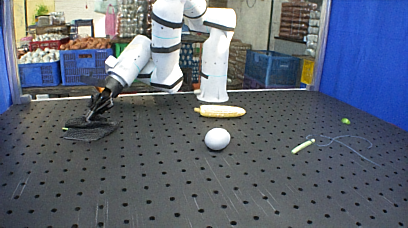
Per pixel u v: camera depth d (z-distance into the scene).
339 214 0.477
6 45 0.900
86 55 1.755
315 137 0.847
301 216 0.477
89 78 0.777
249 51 3.011
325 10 1.317
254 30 3.943
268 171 0.637
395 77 0.978
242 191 0.556
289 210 0.495
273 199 0.530
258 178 0.606
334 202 0.516
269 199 0.530
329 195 0.541
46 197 0.478
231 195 0.541
